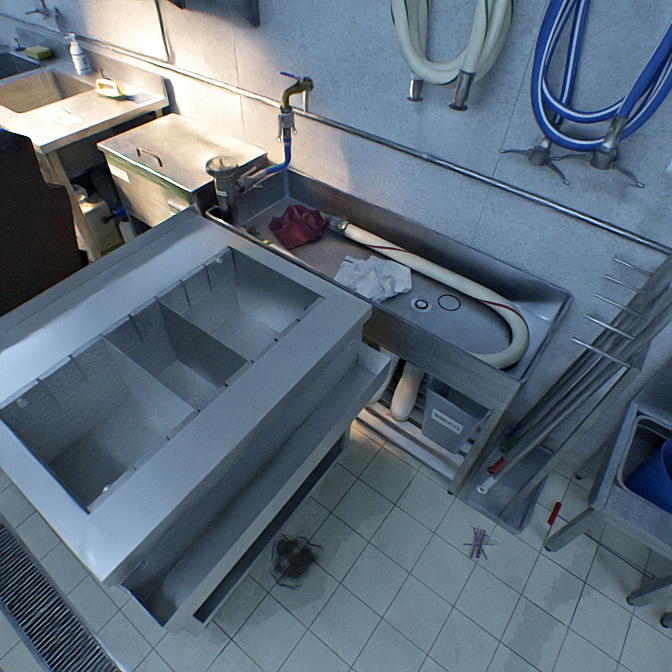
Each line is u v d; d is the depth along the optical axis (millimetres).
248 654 1393
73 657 1373
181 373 1282
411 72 1265
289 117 1566
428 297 1569
